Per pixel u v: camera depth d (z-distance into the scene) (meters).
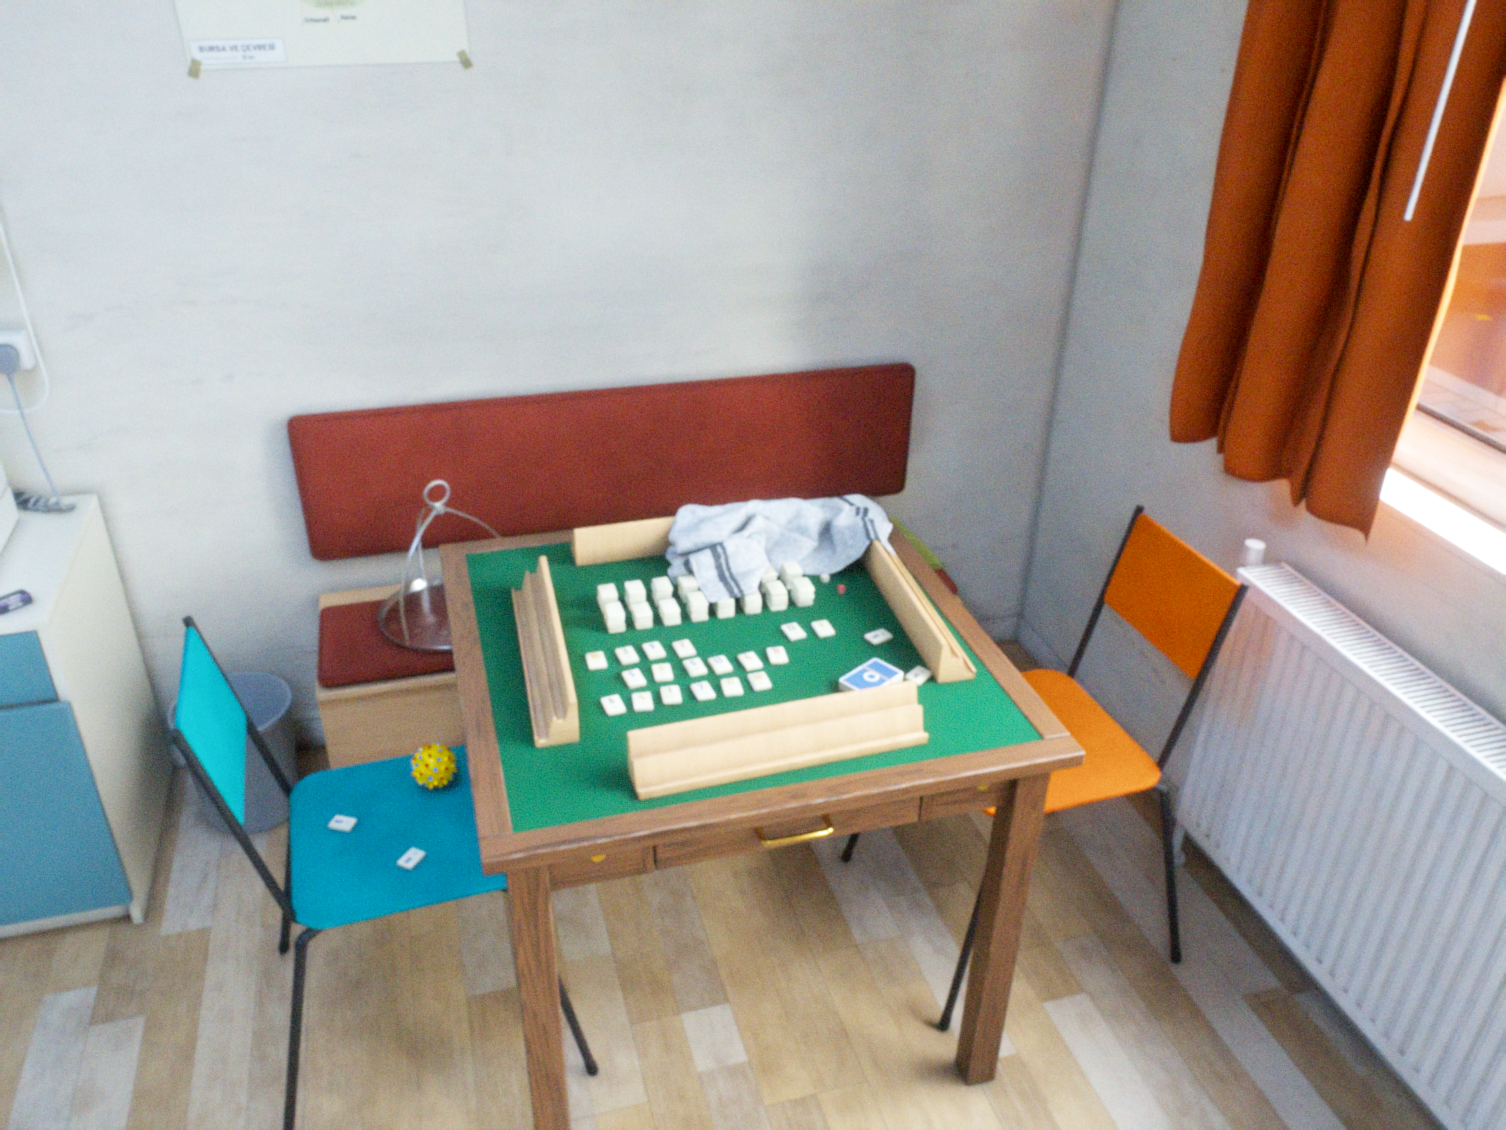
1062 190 2.748
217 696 1.855
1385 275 1.776
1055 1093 2.101
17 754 2.125
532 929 1.634
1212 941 2.412
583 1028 2.200
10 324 2.272
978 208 2.711
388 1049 2.153
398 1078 2.102
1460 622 1.899
